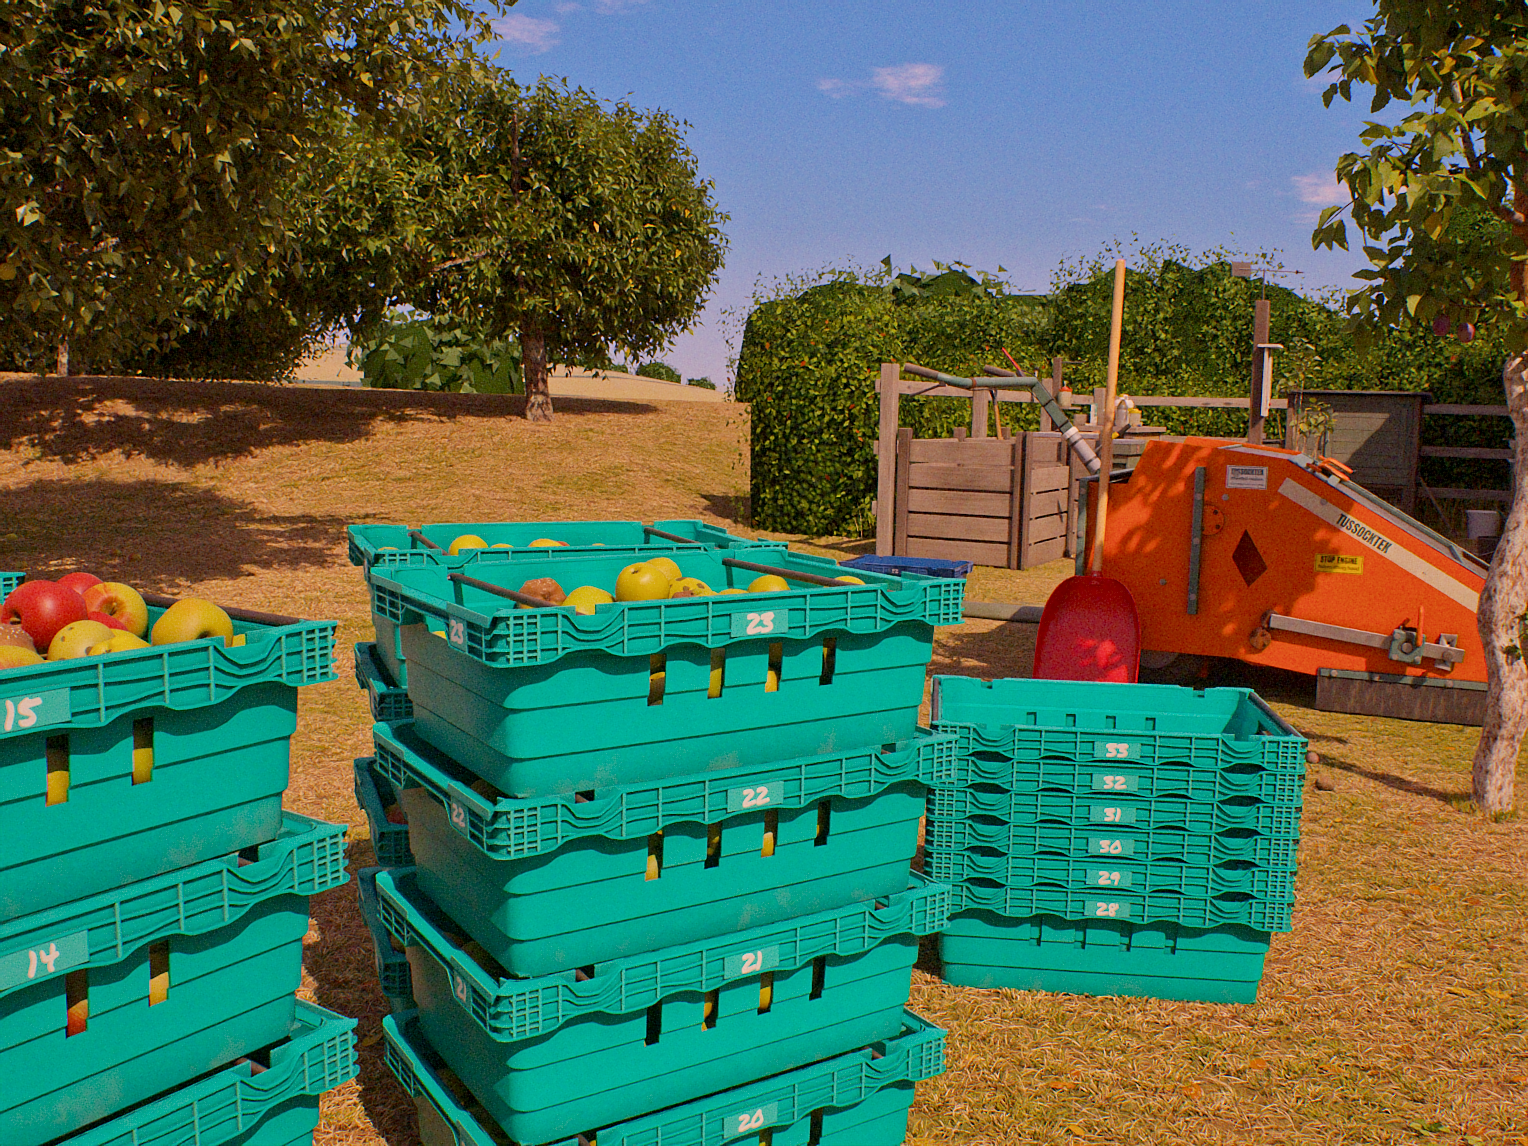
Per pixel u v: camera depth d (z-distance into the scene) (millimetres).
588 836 1353
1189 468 4465
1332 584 4309
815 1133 1627
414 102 5308
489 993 1314
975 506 8226
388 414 14047
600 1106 1418
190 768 1101
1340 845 2994
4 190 4663
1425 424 12095
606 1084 1413
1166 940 2169
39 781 984
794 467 9967
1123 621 4547
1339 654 4321
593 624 1311
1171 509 4504
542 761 1331
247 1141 1160
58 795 1008
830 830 1532
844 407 9772
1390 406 11526
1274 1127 1802
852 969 1578
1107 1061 1967
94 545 8050
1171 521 4508
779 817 1488
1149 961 2177
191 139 5070
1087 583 4566
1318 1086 1903
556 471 11516
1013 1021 2124
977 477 8201
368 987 2198
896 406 8409
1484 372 12048
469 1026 1454
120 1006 1055
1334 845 2986
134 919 1036
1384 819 3181
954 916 2206
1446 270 3023
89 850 1034
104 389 14172
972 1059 1983
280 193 7267
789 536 9913
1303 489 4316
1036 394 5730
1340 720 4239
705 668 1411
